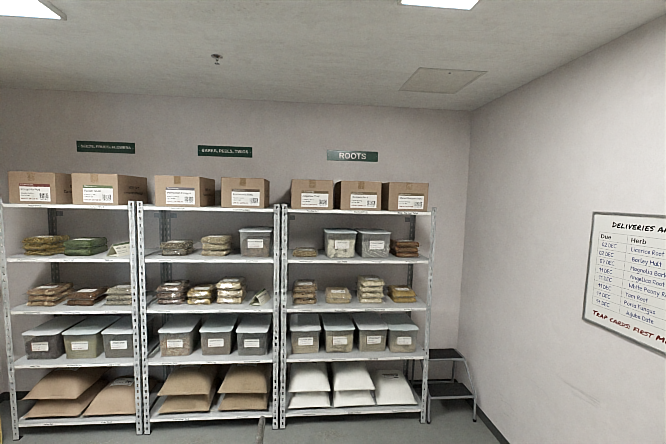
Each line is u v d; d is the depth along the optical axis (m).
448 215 3.020
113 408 2.471
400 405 2.673
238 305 2.507
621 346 1.547
